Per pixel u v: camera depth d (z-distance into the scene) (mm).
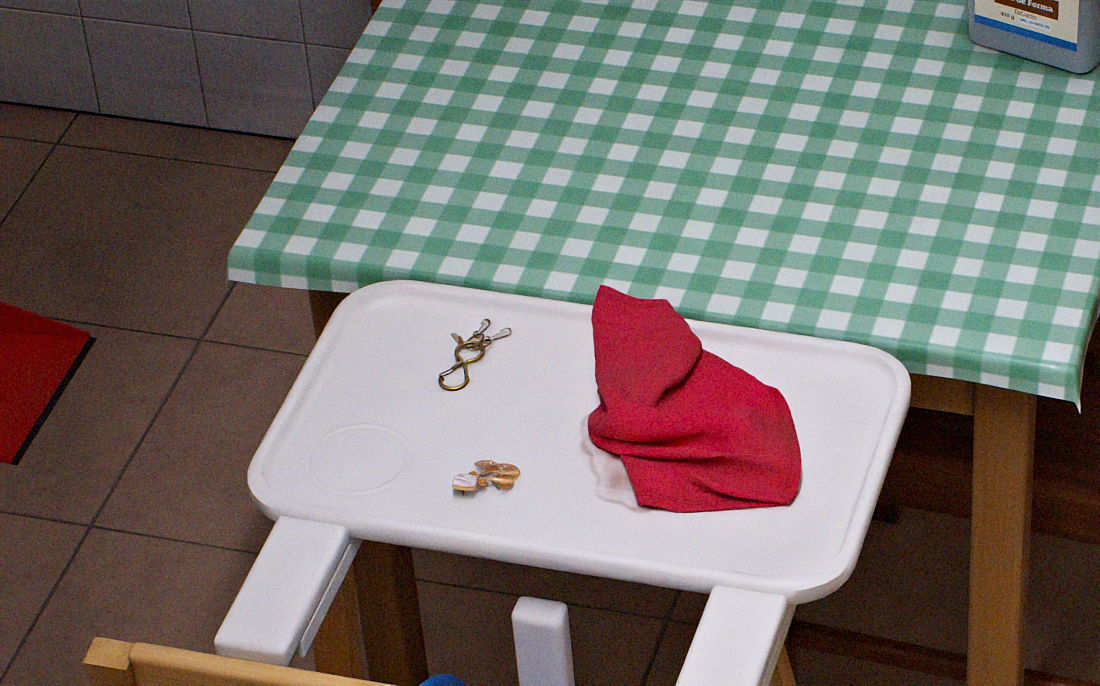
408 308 2539
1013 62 2779
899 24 2823
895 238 2597
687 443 2408
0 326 3699
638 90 2752
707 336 2501
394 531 2336
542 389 2465
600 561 2308
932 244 2591
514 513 2362
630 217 2621
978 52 2790
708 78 2764
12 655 3317
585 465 2401
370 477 2393
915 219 2615
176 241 3828
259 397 3615
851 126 2711
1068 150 2684
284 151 3959
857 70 2771
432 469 2399
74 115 4023
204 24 3882
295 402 2438
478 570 3404
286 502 2353
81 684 3284
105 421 3587
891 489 2890
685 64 2780
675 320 2484
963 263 2572
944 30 2816
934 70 2770
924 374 2514
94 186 3911
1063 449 2842
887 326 2515
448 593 3379
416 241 2600
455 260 2581
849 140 2696
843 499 2371
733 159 2678
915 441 2851
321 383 2472
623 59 2787
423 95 2750
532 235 2604
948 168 2666
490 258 2583
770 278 2560
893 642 3044
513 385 2469
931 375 2584
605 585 3386
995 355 2488
